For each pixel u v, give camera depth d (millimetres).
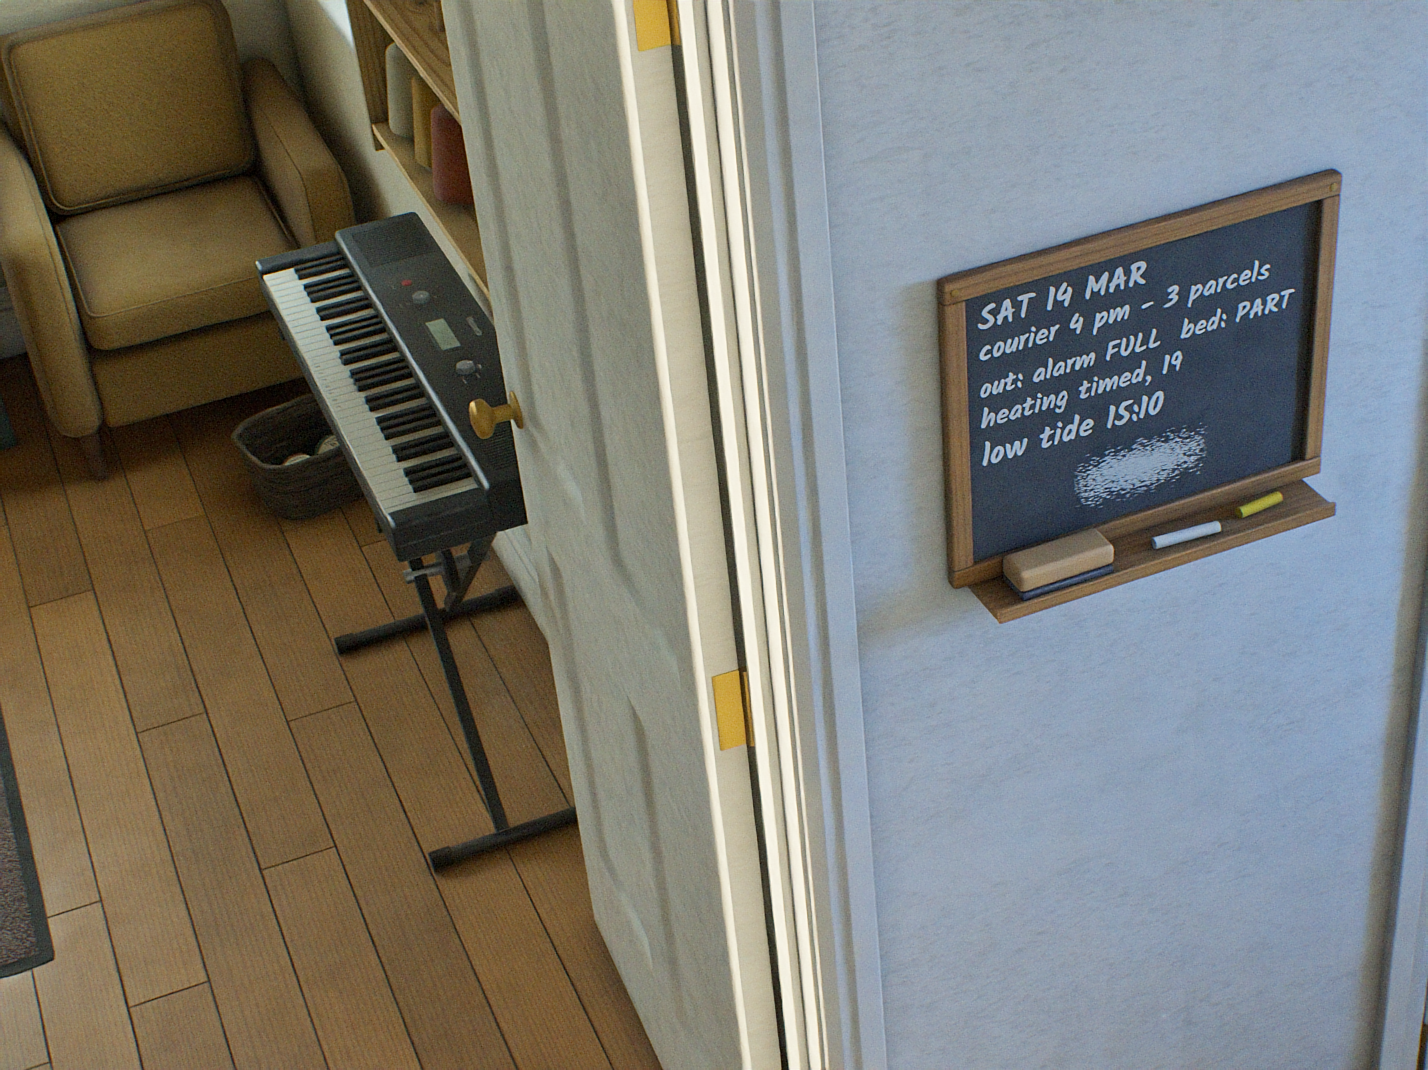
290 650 4293
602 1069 3362
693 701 2413
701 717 2396
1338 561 2423
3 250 4519
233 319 4730
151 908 3739
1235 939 2690
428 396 3501
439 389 3491
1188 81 2028
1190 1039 2758
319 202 4652
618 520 2609
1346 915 2748
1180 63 2015
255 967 3604
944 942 2497
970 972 2540
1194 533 2244
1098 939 2595
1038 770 2413
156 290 4644
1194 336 2173
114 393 4717
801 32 1837
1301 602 2434
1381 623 2500
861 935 2414
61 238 4913
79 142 4858
